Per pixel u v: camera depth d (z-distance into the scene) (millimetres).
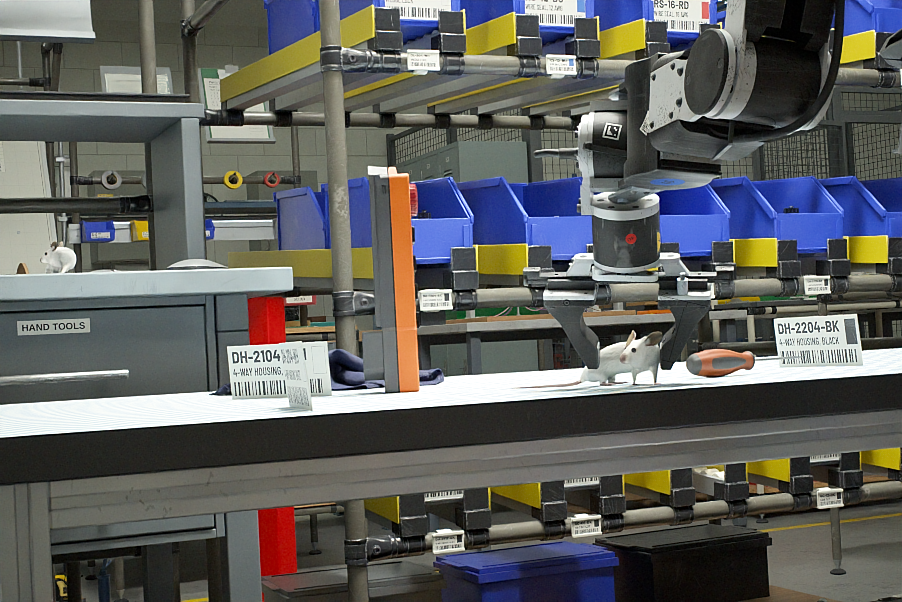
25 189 4890
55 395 1796
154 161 2493
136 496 946
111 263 9965
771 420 1138
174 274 1823
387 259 1328
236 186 5259
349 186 2086
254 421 962
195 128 2299
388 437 999
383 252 1328
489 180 2155
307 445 976
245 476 968
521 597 2639
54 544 1798
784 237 2230
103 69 5170
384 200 1330
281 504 977
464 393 1225
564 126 3038
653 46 2141
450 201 2074
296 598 2464
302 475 985
